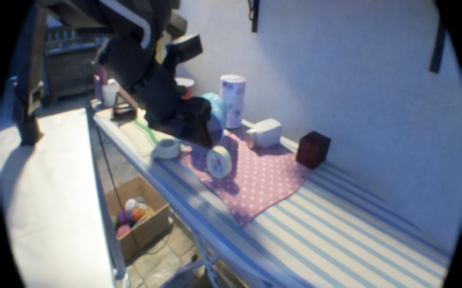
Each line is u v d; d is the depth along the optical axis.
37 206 0.340
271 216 0.366
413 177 0.471
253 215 0.364
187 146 0.538
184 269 1.055
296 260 0.300
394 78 0.448
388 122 0.482
